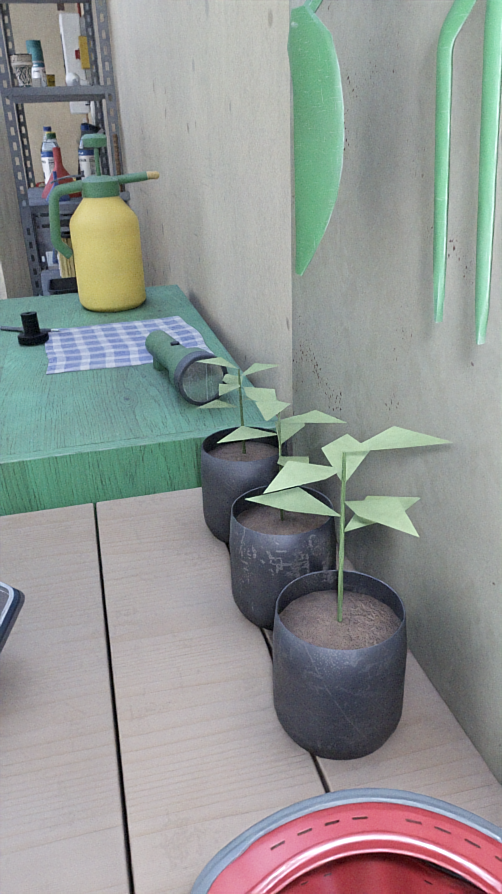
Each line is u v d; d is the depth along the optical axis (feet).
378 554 1.743
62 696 1.545
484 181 0.801
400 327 1.452
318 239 1.384
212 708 1.499
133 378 3.149
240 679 1.573
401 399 1.493
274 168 2.581
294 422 1.574
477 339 0.882
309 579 1.457
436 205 0.917
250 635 1.706
